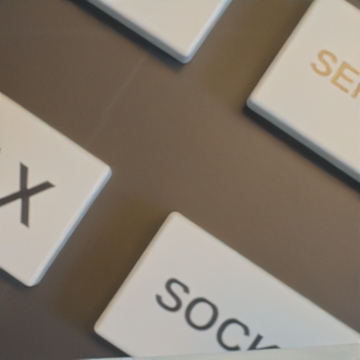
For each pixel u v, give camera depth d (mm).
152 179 167
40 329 165
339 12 163
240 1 170
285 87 162
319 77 162
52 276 165
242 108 169
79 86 168
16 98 168
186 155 168
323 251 167
